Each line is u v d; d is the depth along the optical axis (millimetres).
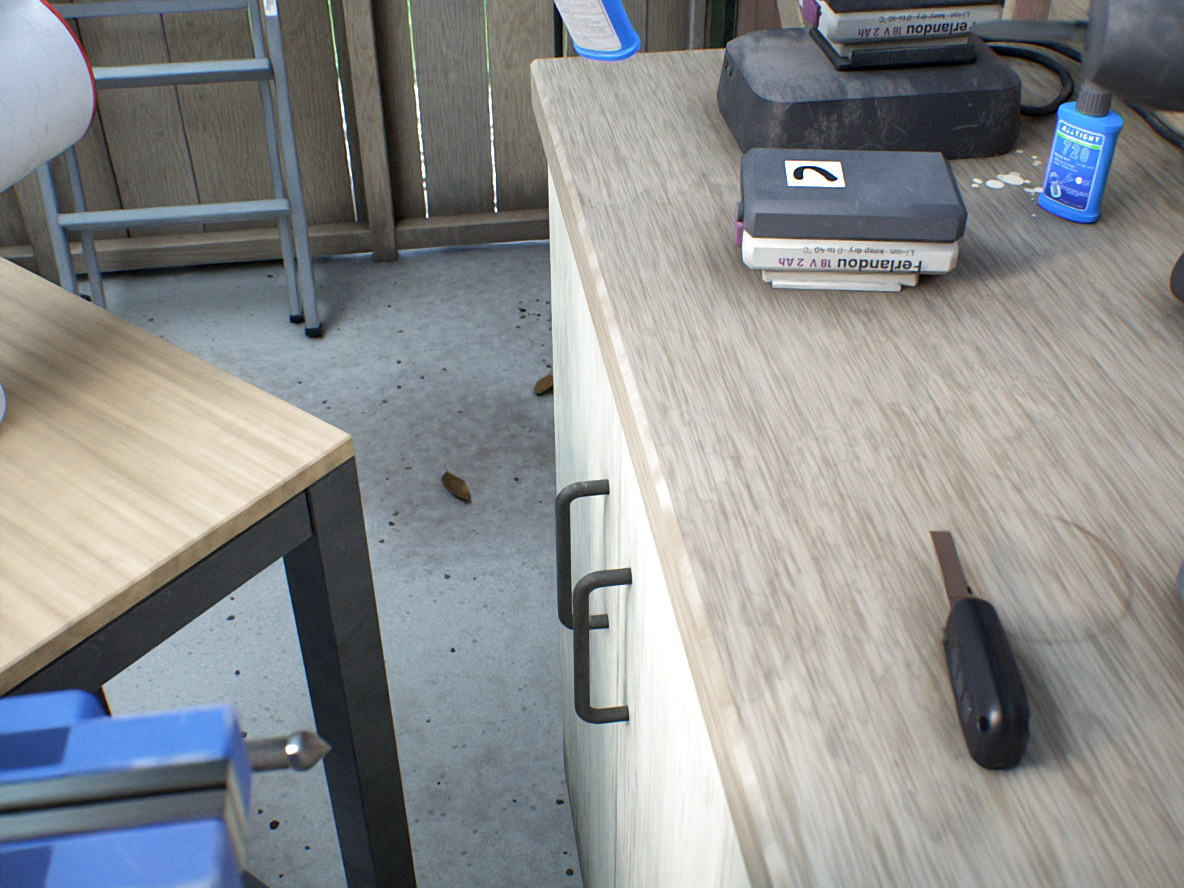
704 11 2342
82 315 893
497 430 2113
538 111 961
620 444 767
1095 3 365
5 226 2441
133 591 686
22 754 304
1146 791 448
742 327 685
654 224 777
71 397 816
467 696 1662
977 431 613
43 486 746
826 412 625
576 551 1087
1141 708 478
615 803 970
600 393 831
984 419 620
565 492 828
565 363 1034
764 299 708
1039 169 836
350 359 2279
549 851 1478
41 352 857
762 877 439
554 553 1877
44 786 296
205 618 1774
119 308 2416
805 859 427
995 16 818
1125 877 421
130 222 2188
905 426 616
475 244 2565
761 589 528
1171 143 867
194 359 850
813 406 629
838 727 471
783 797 446
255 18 2148
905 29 814
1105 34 357
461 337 2335
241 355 2290
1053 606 520
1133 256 745
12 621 660
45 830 287
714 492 577
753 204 685
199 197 2481
